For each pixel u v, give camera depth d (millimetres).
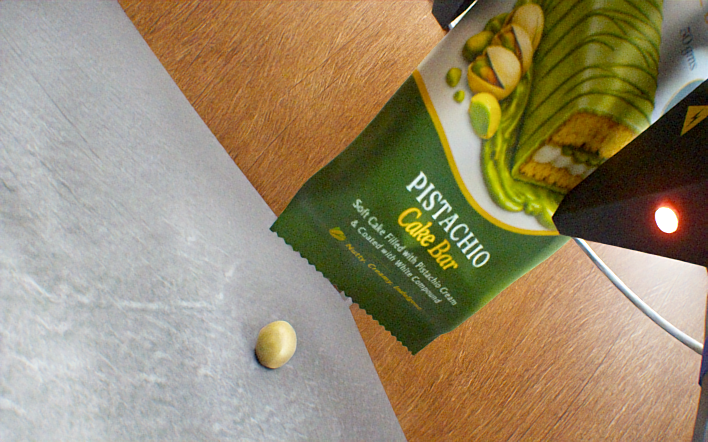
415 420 728
